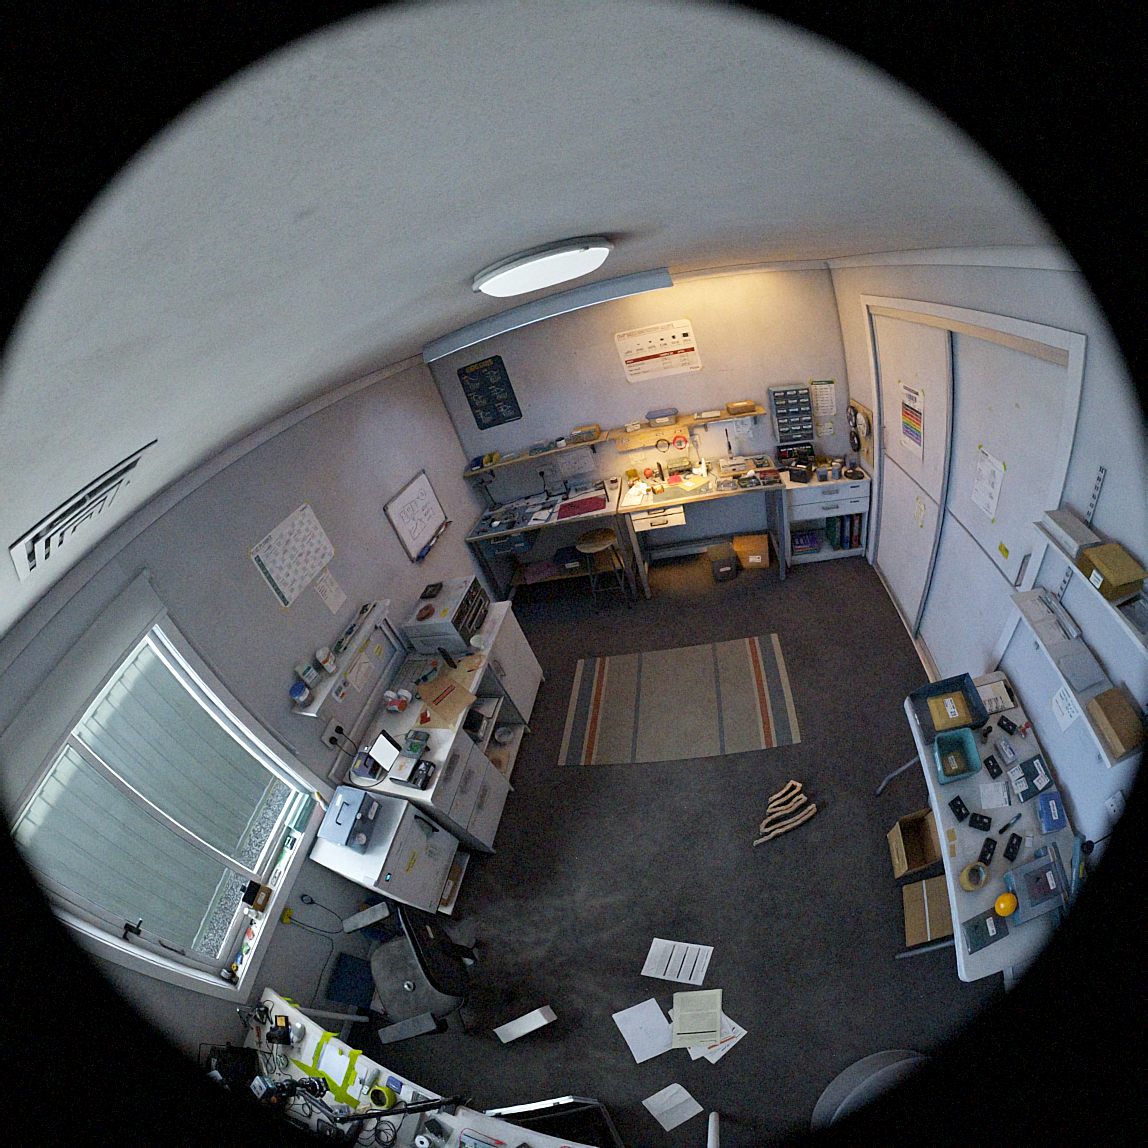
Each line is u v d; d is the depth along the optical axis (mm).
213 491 1409
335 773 1871
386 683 2409
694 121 182
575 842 2062
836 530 2964
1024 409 811
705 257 1473
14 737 411
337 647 1973
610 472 3541
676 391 2991
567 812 2239
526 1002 1311
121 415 264
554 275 700
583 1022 1171
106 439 279
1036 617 788
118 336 144
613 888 1770
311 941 1300
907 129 124
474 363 3127
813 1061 668
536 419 3362
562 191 337
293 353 616
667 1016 1105
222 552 1453
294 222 180
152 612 1047
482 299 1170
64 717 611
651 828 1999
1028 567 924
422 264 474
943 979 664
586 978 1376
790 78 101
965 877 635
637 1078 860
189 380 352
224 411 694
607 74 114
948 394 1301
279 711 1637
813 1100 511
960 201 266
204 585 1348
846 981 918
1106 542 490
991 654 1287
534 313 1994
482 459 3579
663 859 1826
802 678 2404
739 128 191
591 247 648
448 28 57
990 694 1072
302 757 1698
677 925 1497
